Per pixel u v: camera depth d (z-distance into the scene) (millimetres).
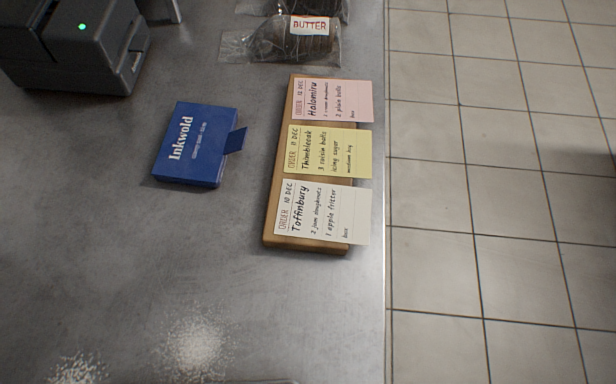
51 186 515
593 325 1316
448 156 1617
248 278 462
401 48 1898
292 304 449
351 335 435
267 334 434
